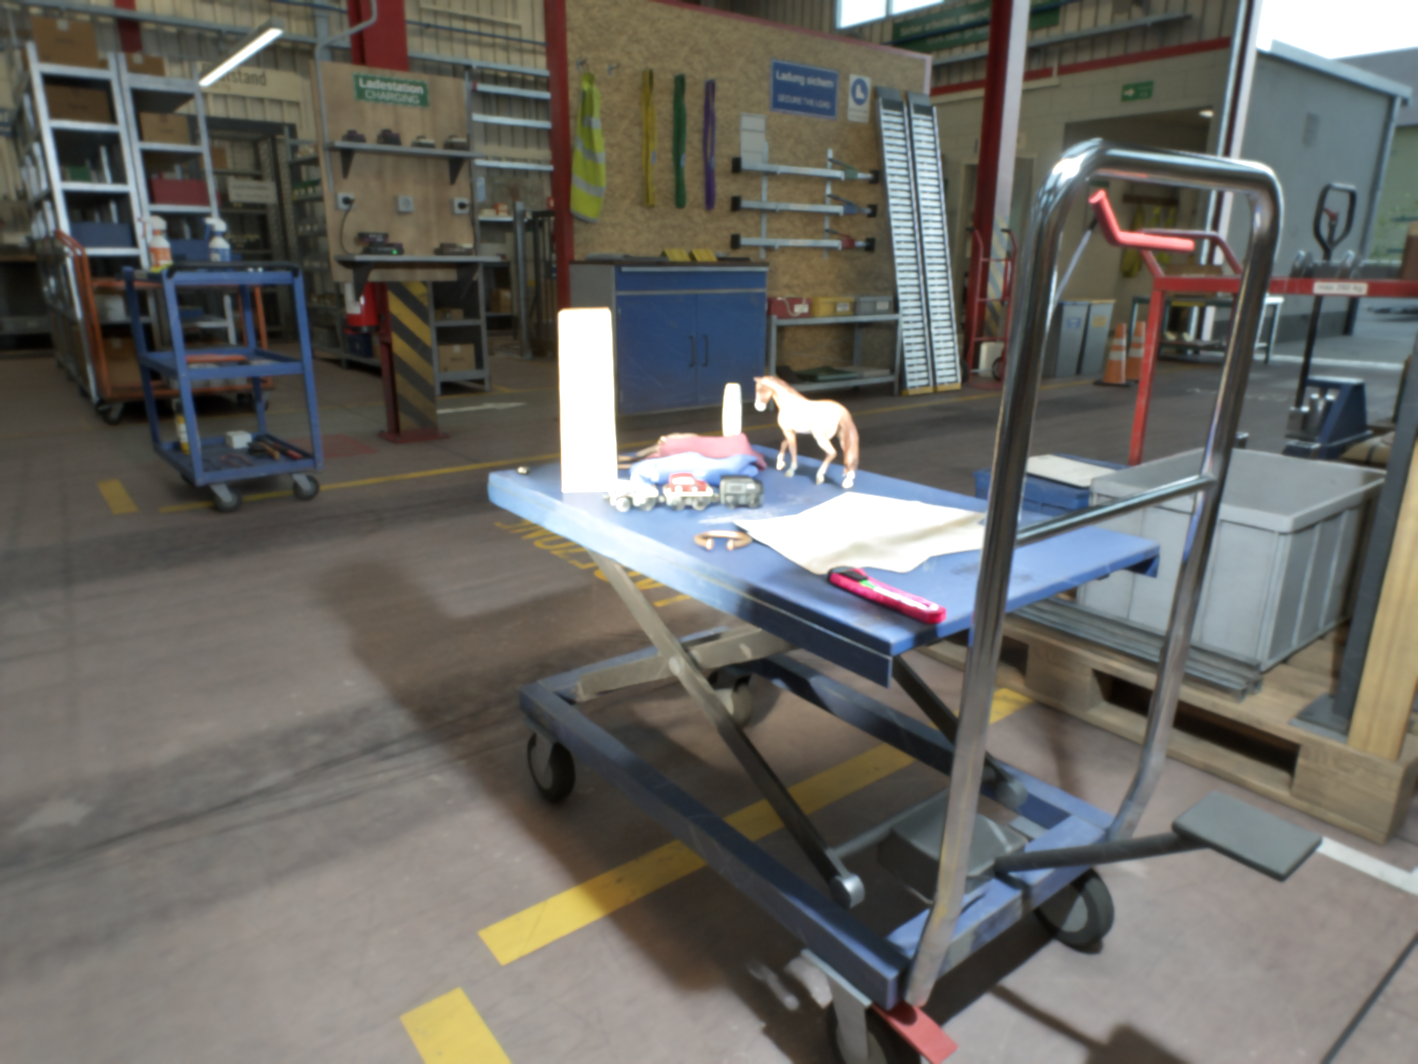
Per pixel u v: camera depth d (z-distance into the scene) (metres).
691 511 1.245
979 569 0.782
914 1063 0.975
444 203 4.521
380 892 1.358
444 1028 1.118
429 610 2.444
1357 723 1.490
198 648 2.198
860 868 1.418
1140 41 9.358
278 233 10.566
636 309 4.835
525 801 1.588
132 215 5.620
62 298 5.957
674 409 5.165
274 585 2.623
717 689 1.810
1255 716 1.604
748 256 5.802
